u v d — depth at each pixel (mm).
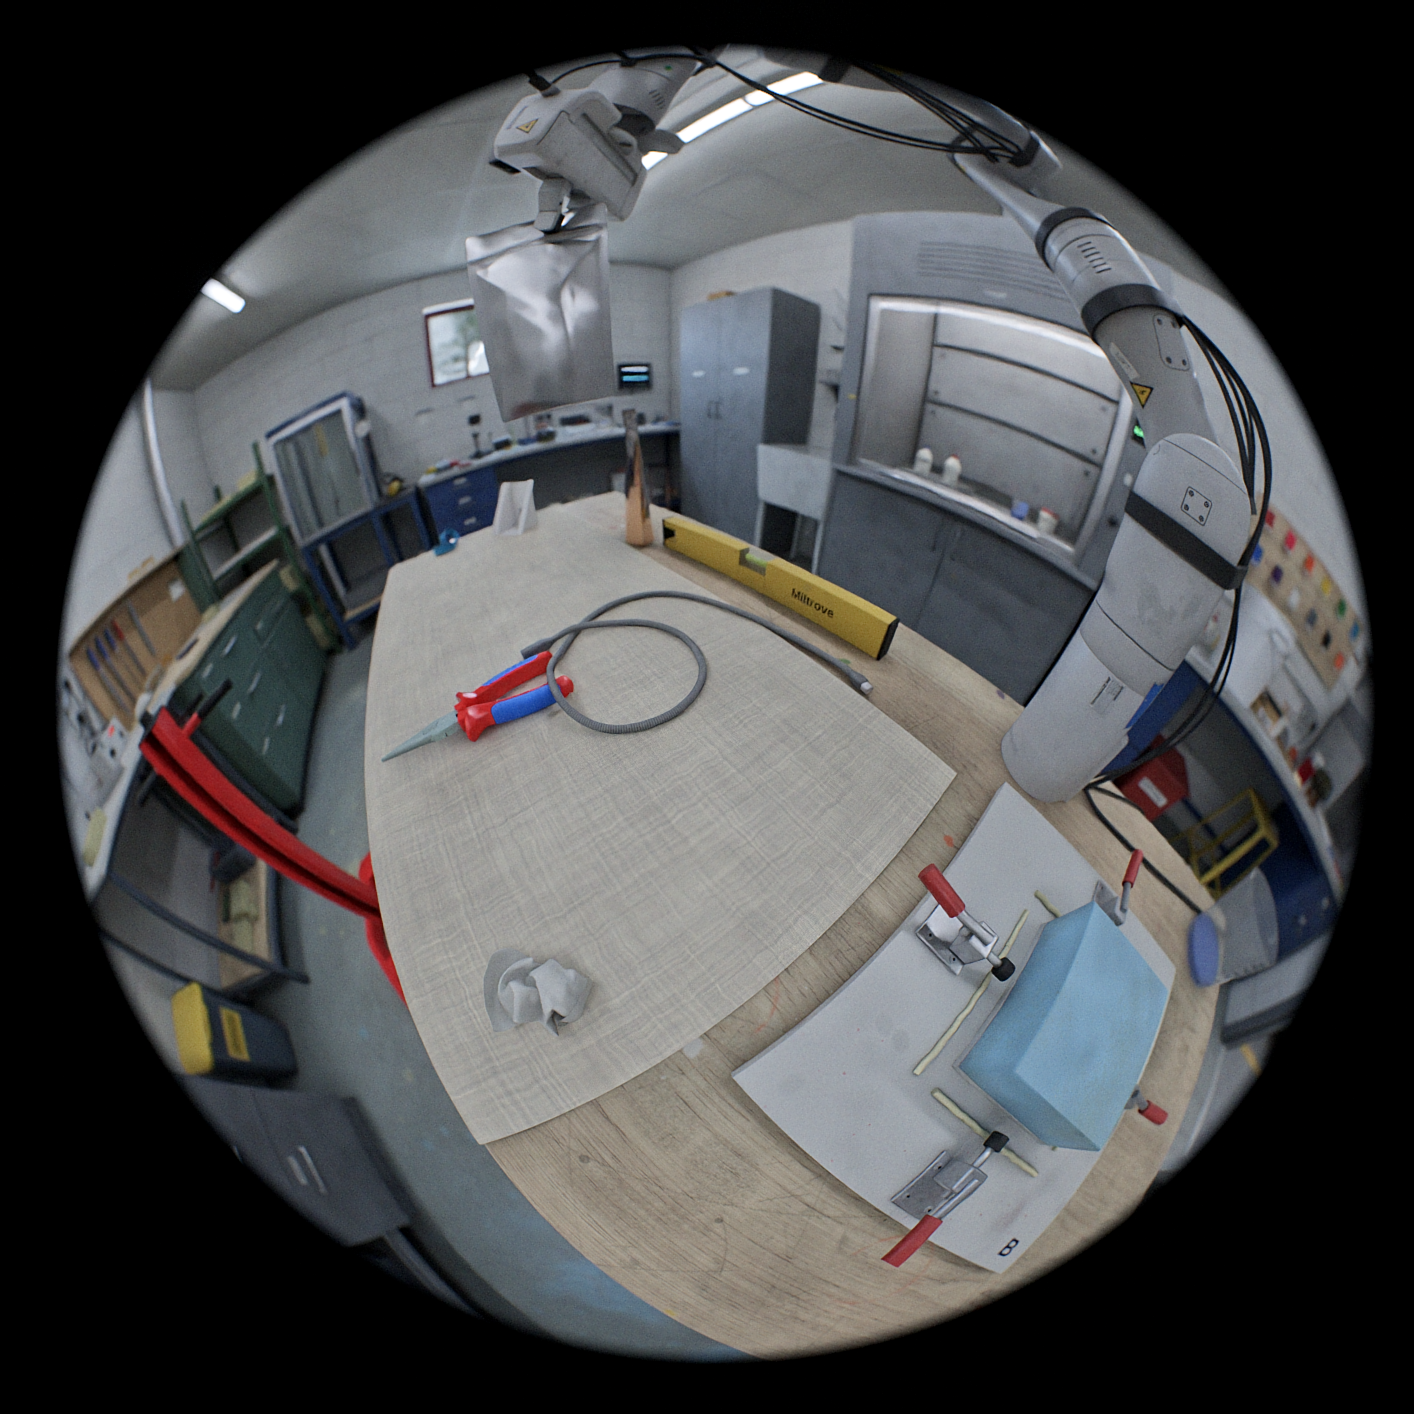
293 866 364
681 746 289
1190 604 91
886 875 217
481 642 385
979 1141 66
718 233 1130
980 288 446
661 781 266
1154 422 80
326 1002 474
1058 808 242
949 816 246
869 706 326
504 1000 141
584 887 208
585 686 333
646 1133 103
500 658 364
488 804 243
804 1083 118
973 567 1148
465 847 216
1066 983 94
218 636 525
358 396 1145
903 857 225
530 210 545
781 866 223
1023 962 144
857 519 1470
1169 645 115
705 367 1826
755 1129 107
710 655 369
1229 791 567
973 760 284
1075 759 207
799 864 224
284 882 702
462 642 386
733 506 2367
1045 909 168
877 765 279
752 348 1507
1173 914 130
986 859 203
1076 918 127
